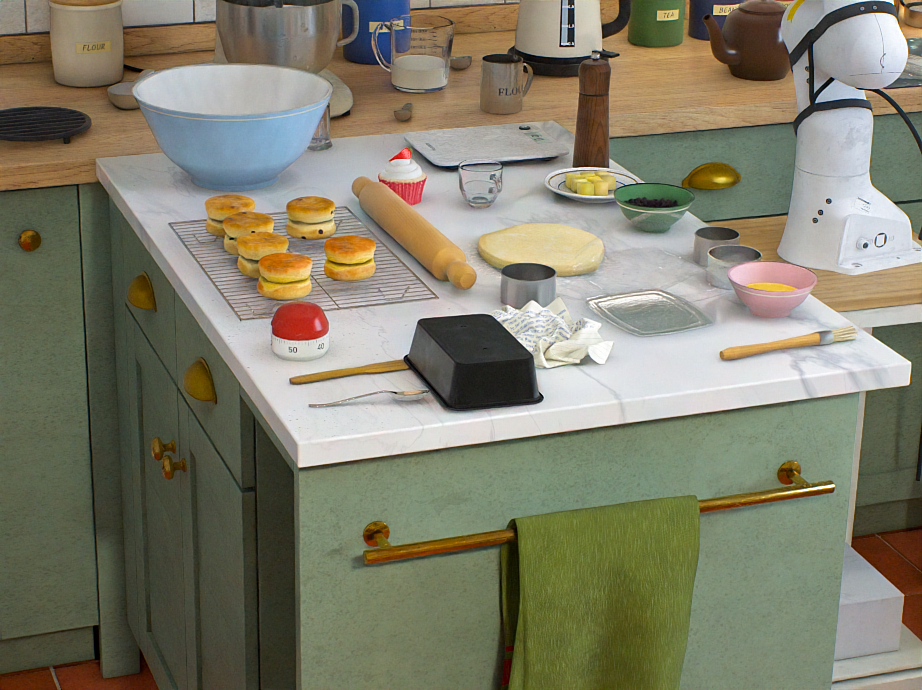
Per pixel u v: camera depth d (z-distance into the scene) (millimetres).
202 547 2917
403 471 2388
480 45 3911
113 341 3336
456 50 3872
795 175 3173
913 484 4003
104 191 3244
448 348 2358
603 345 2470
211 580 2885
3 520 3378
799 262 3174
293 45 3339
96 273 3286
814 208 3148
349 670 2457
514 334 2476
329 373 2406
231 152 2977
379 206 2885
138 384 3206
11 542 3396
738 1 3961
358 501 2381
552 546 2404
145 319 3080
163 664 3268
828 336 2530
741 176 3629
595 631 2466
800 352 2513
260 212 2968
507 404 2342
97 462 3399
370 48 3743
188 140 2976
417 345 2426
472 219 2957
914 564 3988
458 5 3977
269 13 3312
